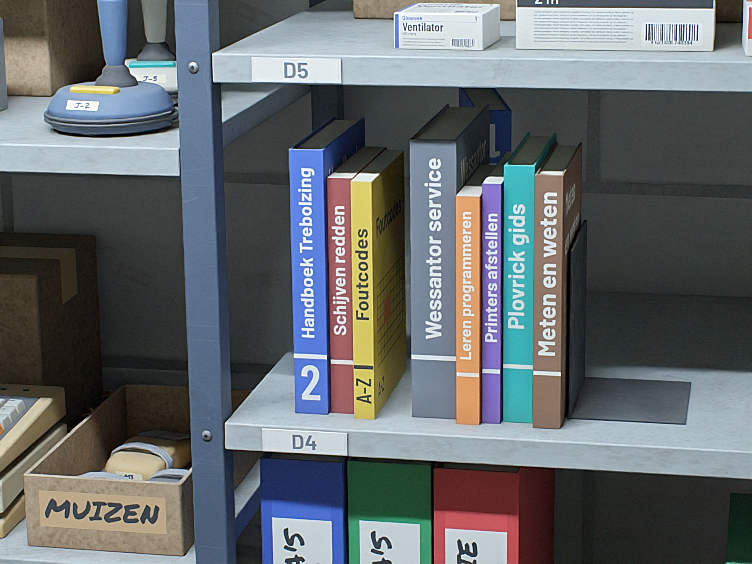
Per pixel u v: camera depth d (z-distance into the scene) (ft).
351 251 5.347
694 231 6.732
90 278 6.974
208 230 5.271
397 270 5.667
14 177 7.199
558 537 7.115
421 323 5.358
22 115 5.801
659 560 7.060
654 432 5.281
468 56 5.019
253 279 7.108
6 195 7.229
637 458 5.189
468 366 5.320
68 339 6.762
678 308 6.539
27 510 5.711
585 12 5.079
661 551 7.049
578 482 7.047
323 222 5.322
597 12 5.073
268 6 6.840
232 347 7.190
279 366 5.933
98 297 7.073
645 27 5.060
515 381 5.345
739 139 6.621
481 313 5.308
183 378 7.265
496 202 5.209
